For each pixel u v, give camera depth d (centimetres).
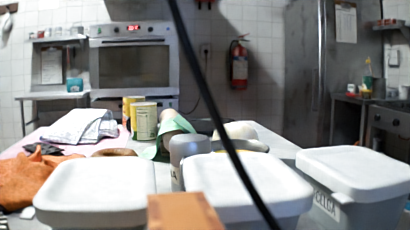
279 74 309.8
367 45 245.4
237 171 20.0
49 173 51.7
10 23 247.8
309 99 259.3
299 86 277.0
